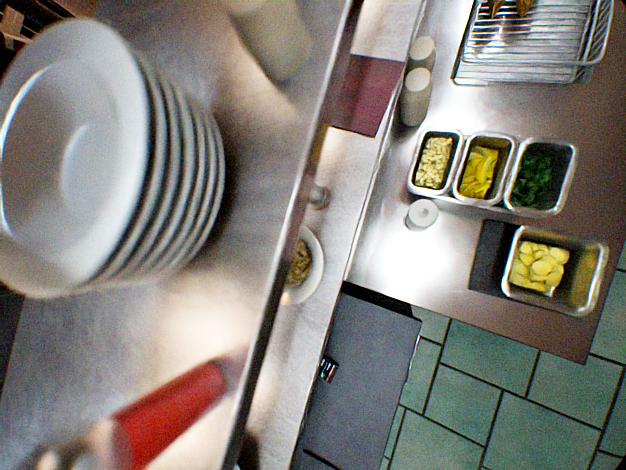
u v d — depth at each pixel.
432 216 0.635
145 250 0.257
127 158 0.227
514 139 0.609
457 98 0.778
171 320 0.391
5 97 0.307
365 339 0.933
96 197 0.302
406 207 0.808
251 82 0.368
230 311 0.355
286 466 0.656
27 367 0.509
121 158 0.234
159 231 0.275
